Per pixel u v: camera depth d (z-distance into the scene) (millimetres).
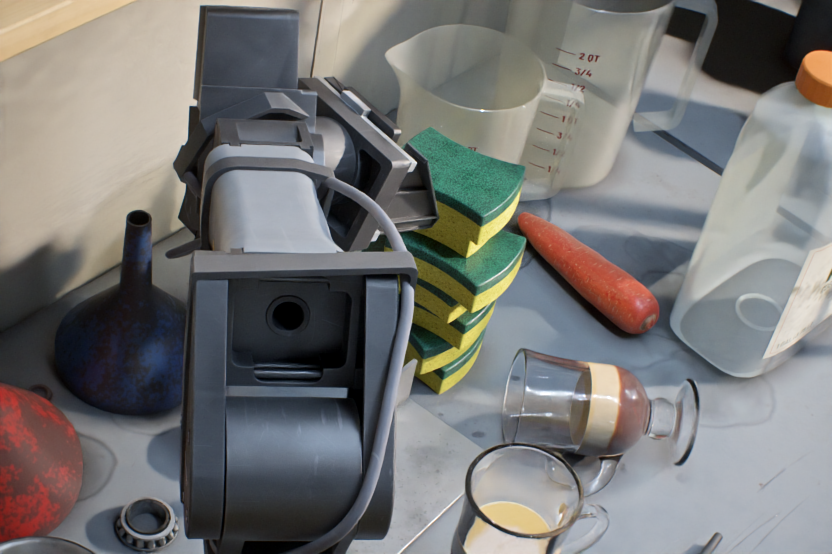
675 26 1690
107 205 1228
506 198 1111
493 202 1106
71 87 1112
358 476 662
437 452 1184
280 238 710
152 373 1160
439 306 1167
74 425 1153
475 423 1214
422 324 1200
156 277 1274
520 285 1332
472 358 1243
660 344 1307
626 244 1390
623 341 1303
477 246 1146
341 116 1014
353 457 663
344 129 1012
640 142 1499
